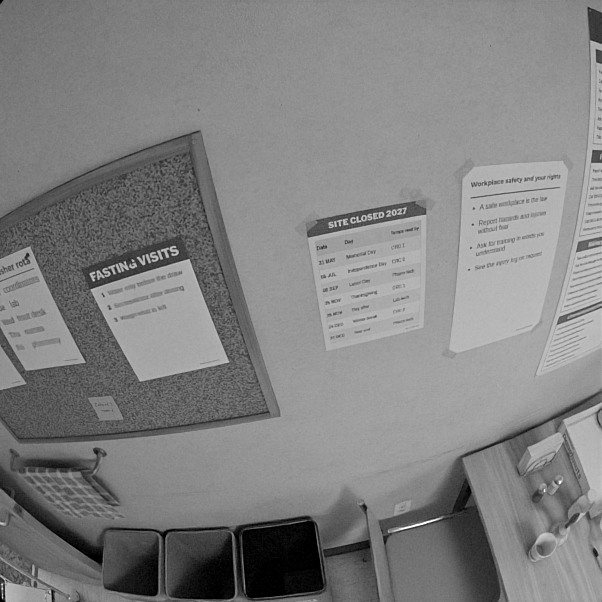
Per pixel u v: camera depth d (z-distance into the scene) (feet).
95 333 2.257
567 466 3.364
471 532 4.016
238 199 1.948
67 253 1.900
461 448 3.852
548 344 3.058
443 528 4.165
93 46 1.318
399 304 2.500
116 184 1.743
